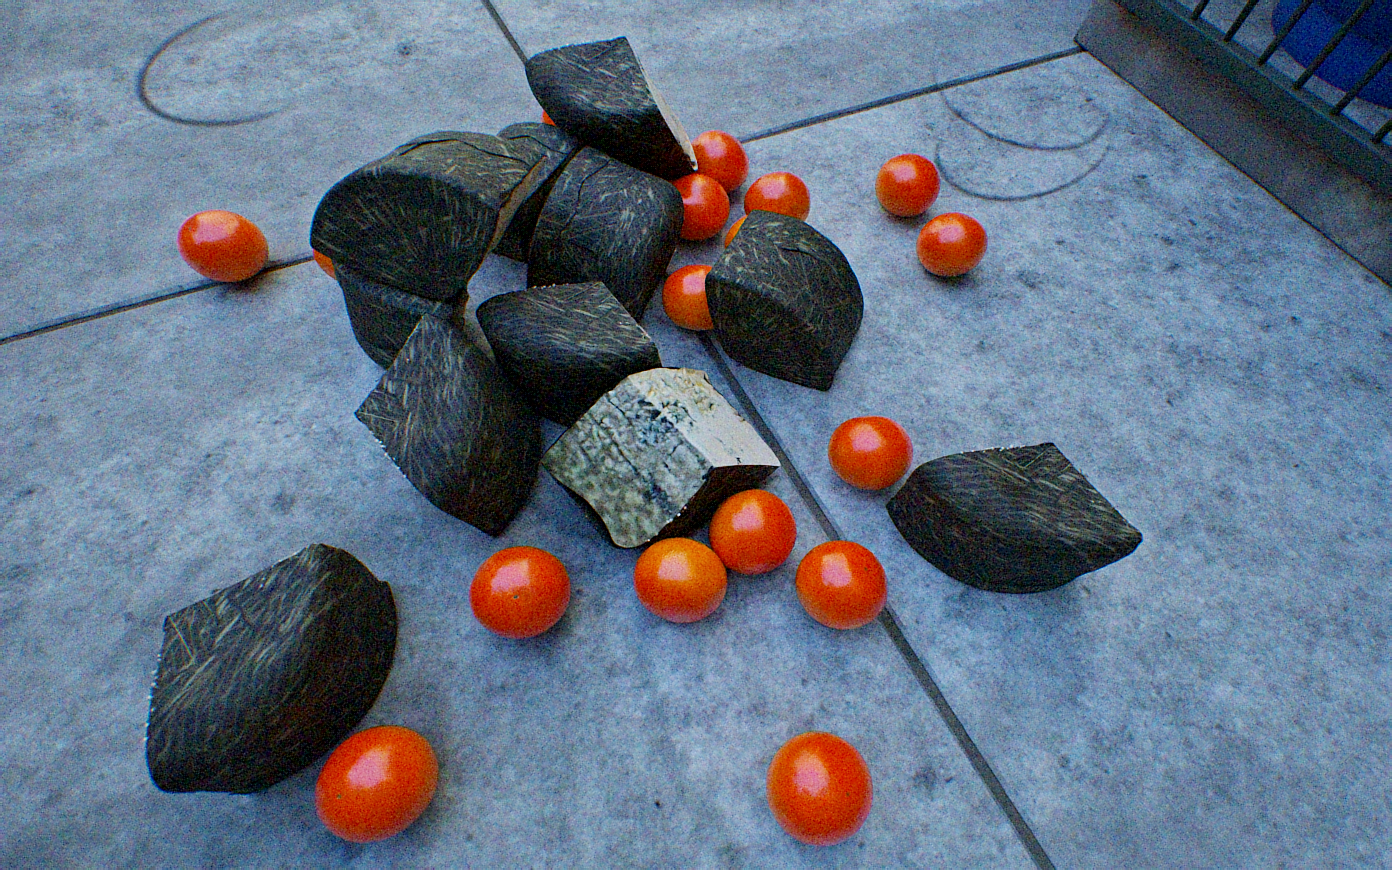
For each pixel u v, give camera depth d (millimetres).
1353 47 687
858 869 392
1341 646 475
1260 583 495
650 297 590
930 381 569
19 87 687
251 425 512
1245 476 540
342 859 381
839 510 505
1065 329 606
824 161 700
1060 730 437
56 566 452
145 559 458
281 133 676
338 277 466
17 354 532
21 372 524
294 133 677
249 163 652
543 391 484
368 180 403
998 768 423
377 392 425
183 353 541
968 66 802
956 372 575
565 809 399
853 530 497
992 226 667
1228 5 787
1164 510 521
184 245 532
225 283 583
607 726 422
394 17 785
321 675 357
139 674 422
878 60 797
